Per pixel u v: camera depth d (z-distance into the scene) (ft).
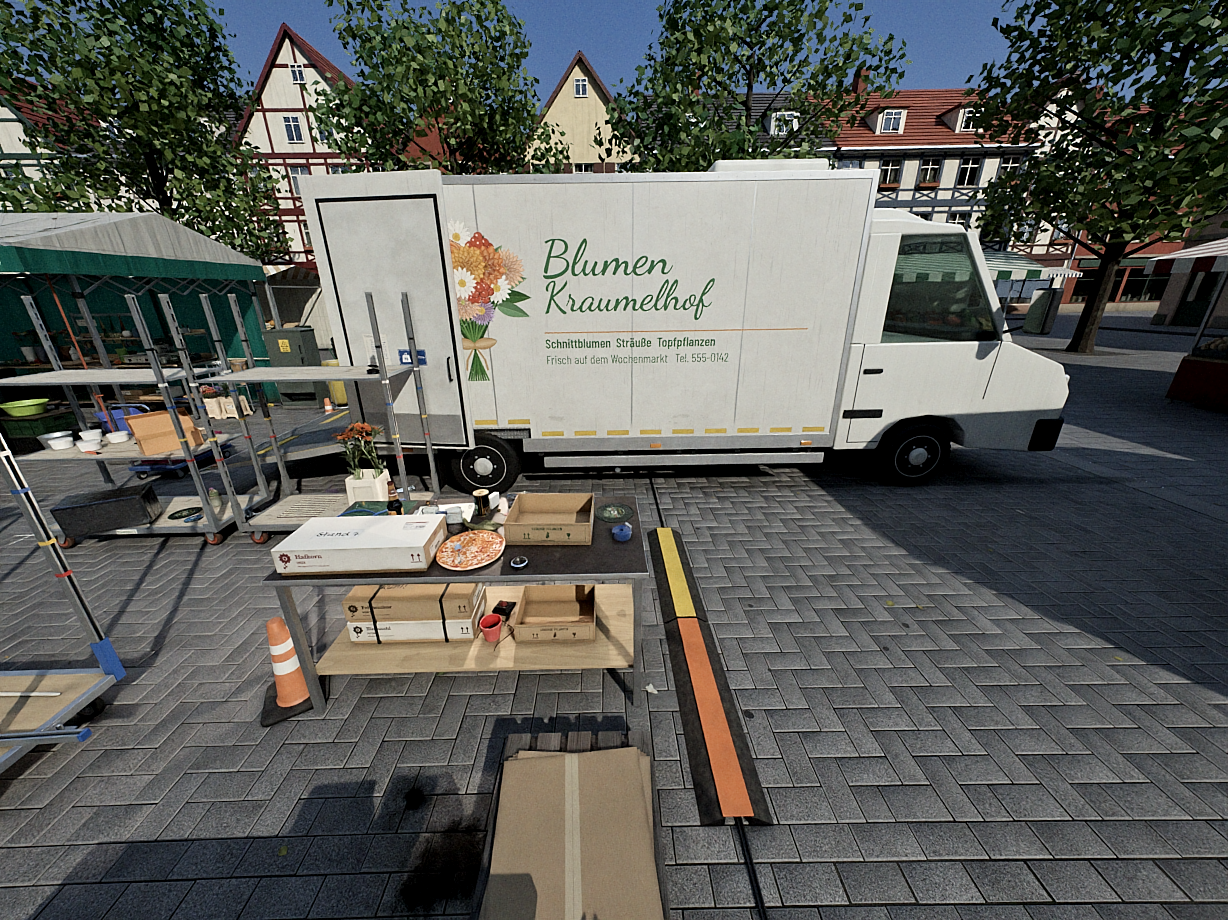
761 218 10.852
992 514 12.130
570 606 7.750
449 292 10.670
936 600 8.834
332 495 12.348
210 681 7.241
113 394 23.330
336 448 12.943
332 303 11.161
